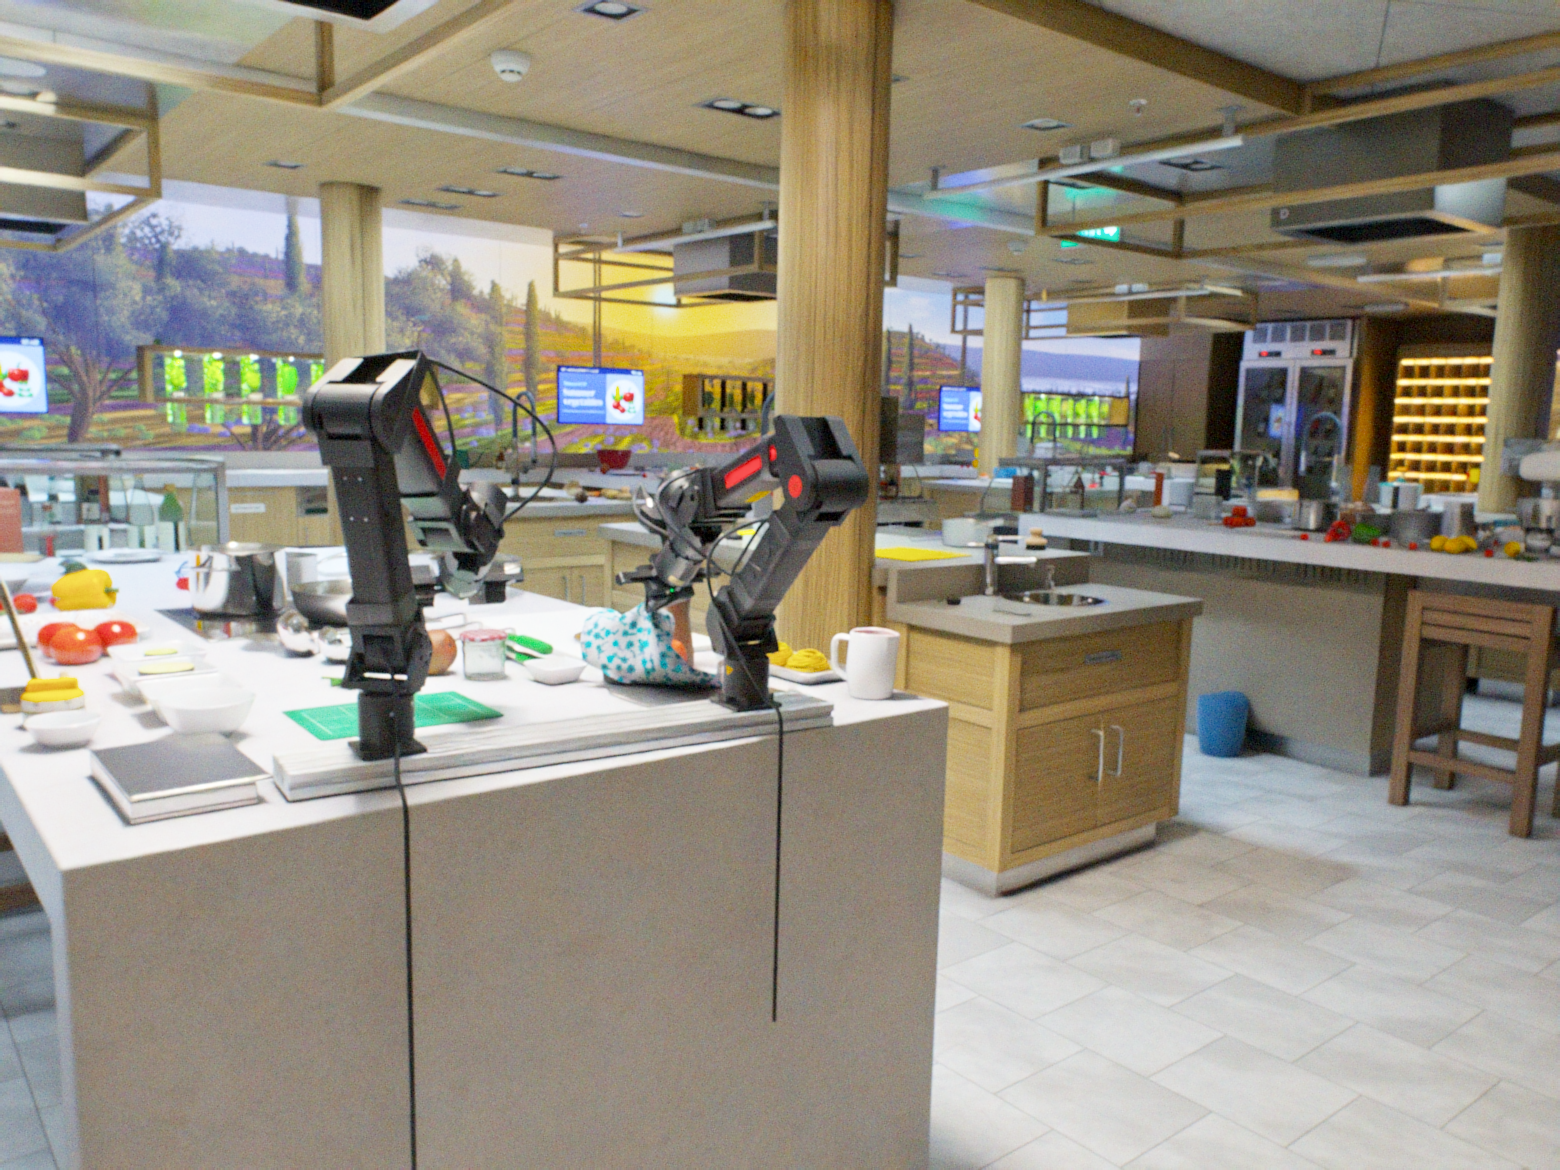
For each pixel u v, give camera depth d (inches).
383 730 51.11
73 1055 42.34
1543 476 163.28
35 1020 102.69
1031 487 233.28
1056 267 344.81
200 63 158.49
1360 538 174.90
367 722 51.12
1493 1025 107.80
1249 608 197.14
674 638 76.07
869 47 129.18
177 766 49.62
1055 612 134.84
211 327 303.72
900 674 140.30
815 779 62.98
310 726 60.16
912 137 192.68
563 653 78.92
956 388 459.79
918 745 67.61
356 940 48.30
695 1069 60.30
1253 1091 96.08
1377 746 185.13
